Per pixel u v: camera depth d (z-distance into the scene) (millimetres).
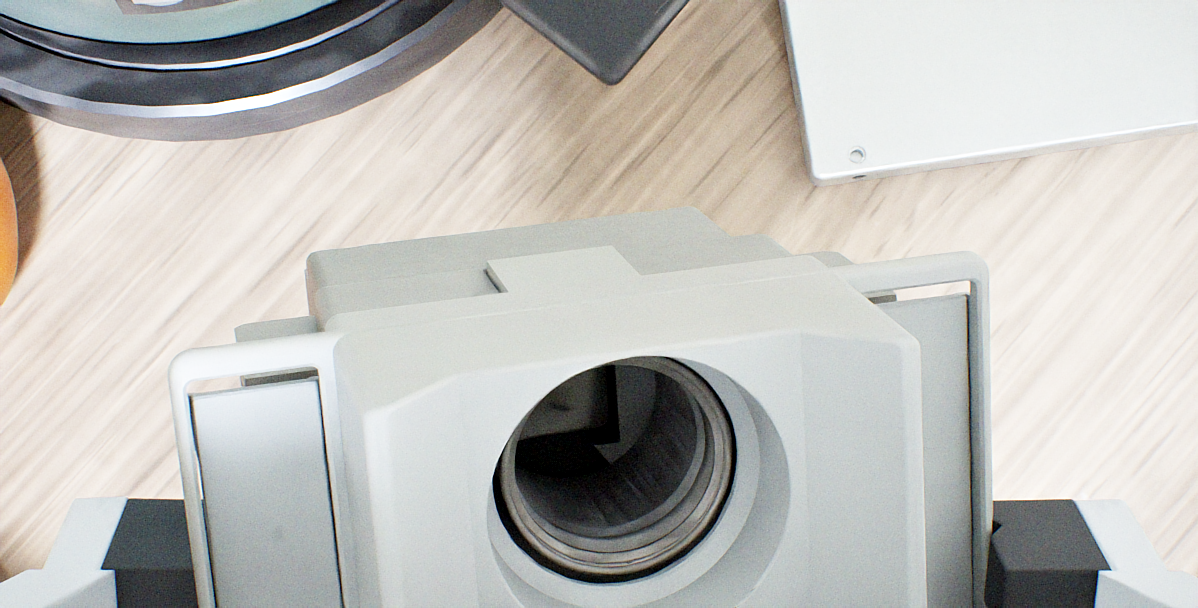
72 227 441
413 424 162
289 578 183
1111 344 430
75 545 187
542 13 403
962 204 435
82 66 429
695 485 187
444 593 167
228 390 179
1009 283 432
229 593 183
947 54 432
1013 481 426
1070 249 433
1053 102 430
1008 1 433
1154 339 430
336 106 435
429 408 163
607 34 401
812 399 172
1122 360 429
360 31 428
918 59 432
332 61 423
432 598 166
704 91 441
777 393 172
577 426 203
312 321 199
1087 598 187
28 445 434
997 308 432
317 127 443
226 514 181
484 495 168
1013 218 435
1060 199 435
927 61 432
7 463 433
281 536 182
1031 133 429
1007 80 431
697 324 173
